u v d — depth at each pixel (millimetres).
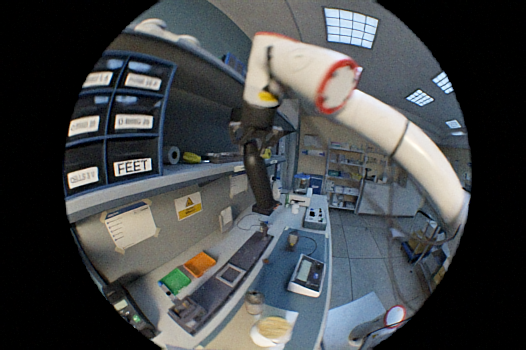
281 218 914
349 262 1237
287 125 1142
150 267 266
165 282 248
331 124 3049
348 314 214
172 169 264
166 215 393
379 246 1366
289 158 2913
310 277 354
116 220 179
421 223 1414
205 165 356
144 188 153
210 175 317
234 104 615
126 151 189
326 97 111
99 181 81
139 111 183
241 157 524
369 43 518
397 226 74
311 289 300
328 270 418
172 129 384
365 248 1431
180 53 156
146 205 308
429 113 838
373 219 2290
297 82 117
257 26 520
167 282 253
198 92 417
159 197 365
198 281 323
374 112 127
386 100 1618
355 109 149
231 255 514
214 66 242
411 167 104
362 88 1633
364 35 437
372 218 2344
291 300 289
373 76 1126
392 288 486
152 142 197
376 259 1116
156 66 122
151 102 163
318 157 3342
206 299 245
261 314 229
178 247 435
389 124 114
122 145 173
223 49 502
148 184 161
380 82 1173
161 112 169
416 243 741
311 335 124
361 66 1027
